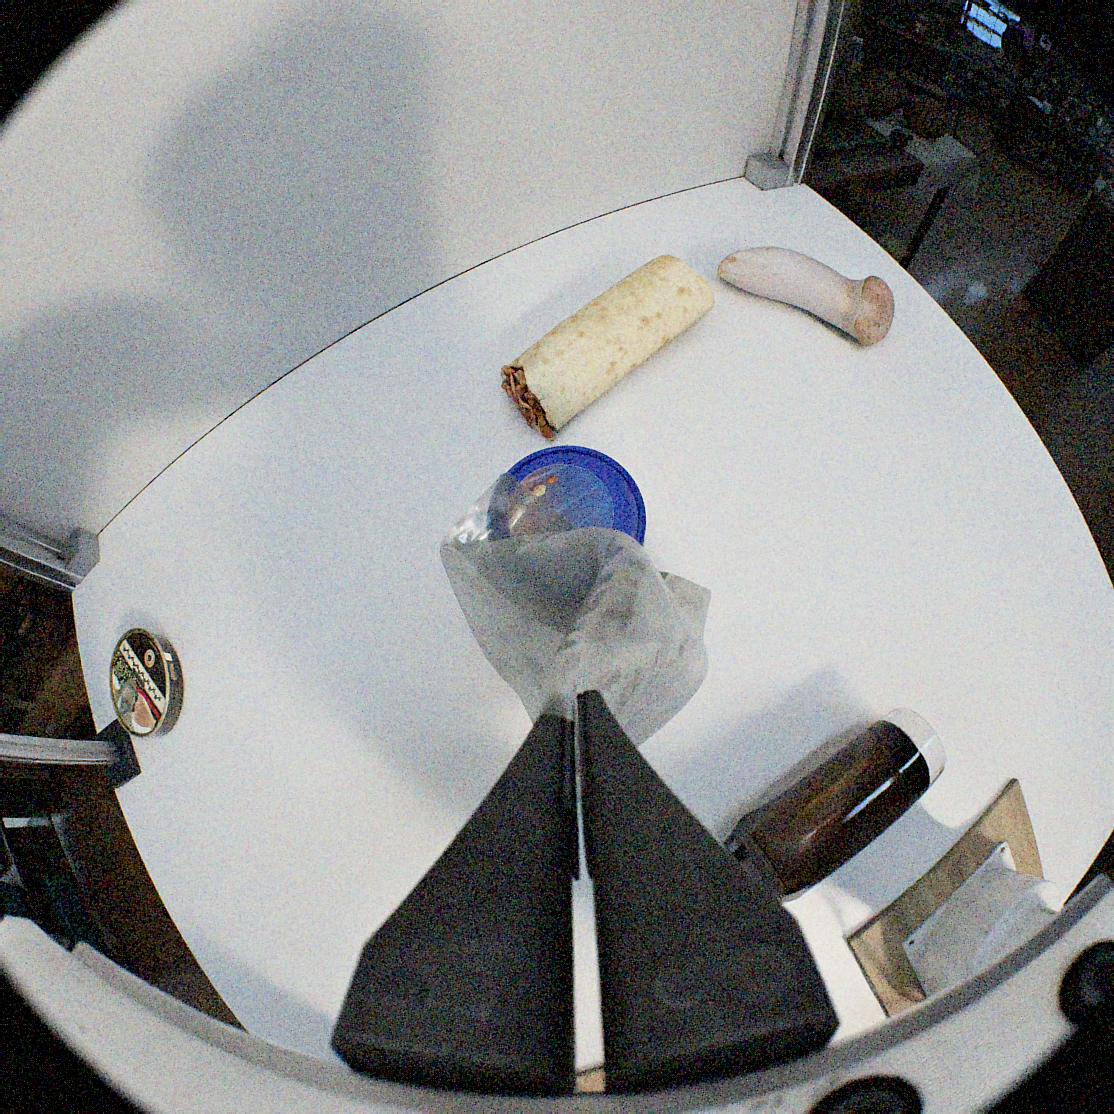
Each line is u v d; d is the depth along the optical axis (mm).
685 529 367
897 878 275
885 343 405
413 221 369
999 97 1998
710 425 389
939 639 327
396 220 359
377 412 414
